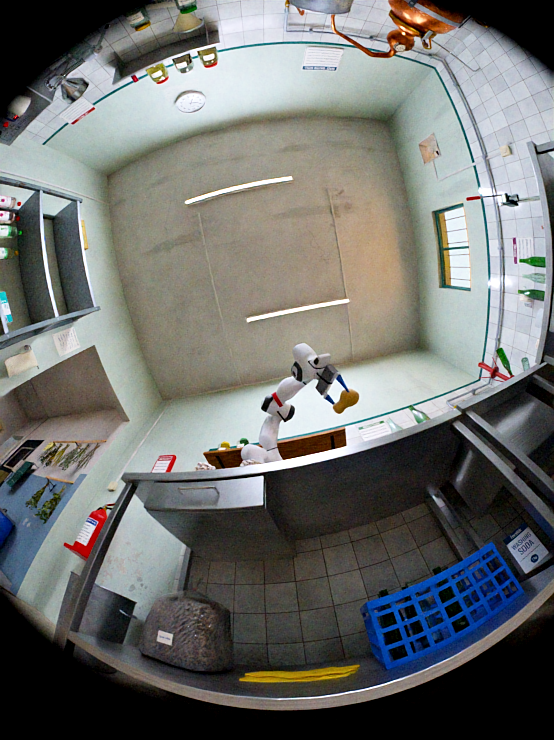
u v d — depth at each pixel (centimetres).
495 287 130.9
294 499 69.1
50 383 229.4
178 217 190.4
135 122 94.7
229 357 253.3
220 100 110.1
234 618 45.5
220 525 54.1
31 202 52.2
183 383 258.2
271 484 64.7
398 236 223.0
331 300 238.4
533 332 101.3
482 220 120.2
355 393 78.5
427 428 64.4
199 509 50.5
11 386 60.6
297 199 199.8
